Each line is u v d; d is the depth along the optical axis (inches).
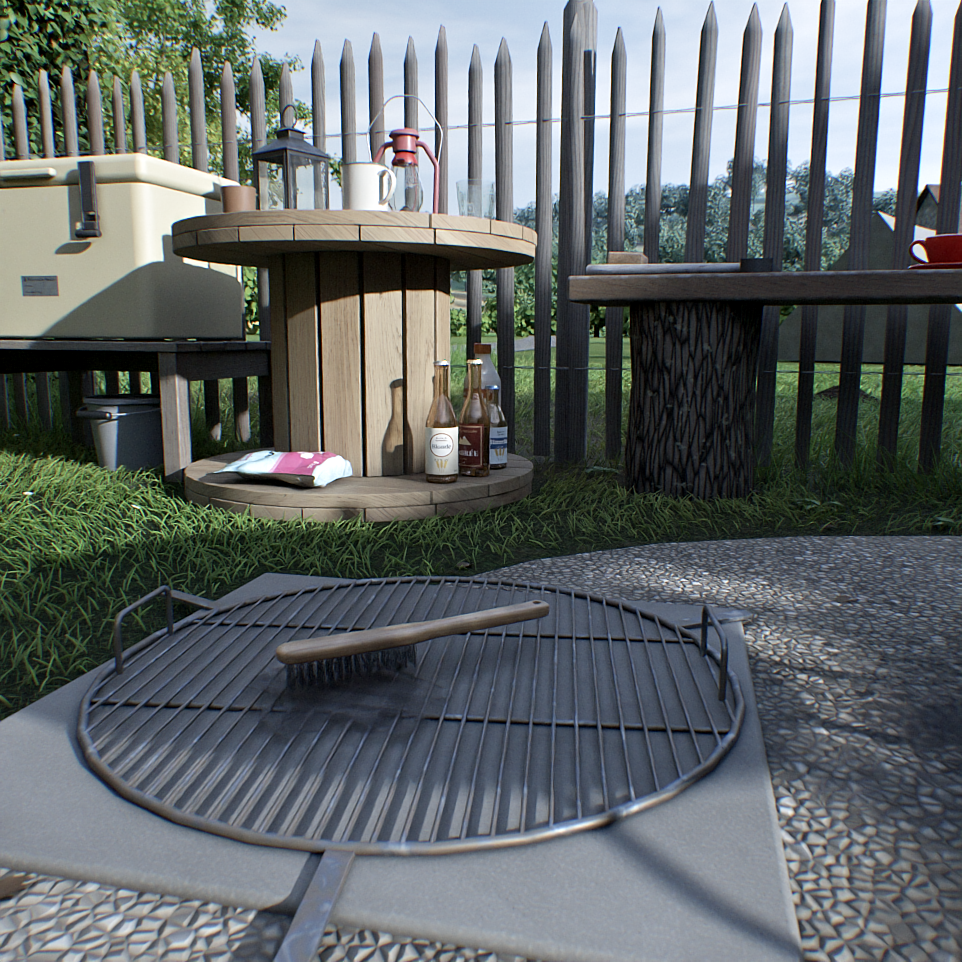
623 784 23.42
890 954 17.58
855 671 32.24
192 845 20.57
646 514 60.88
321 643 29.11
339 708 27.21
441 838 20.87
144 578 44.41
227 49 1031.99
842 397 75.26
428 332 65.31
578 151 78.87
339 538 53.25
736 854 20.33
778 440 95.20
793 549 50.52
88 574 44.15
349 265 61.73
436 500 59.12
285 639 34.32
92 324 74.33
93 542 50.23
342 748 25.35
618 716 27.08
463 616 31.75
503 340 83.73
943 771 24.93
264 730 26.48
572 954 17.17
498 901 18.59
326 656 28.88
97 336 74.41
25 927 18.24
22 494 67.14
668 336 64.86
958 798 23.49
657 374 65.95
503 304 83.18
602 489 67.86
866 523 58.39
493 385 67.86
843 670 32.32
